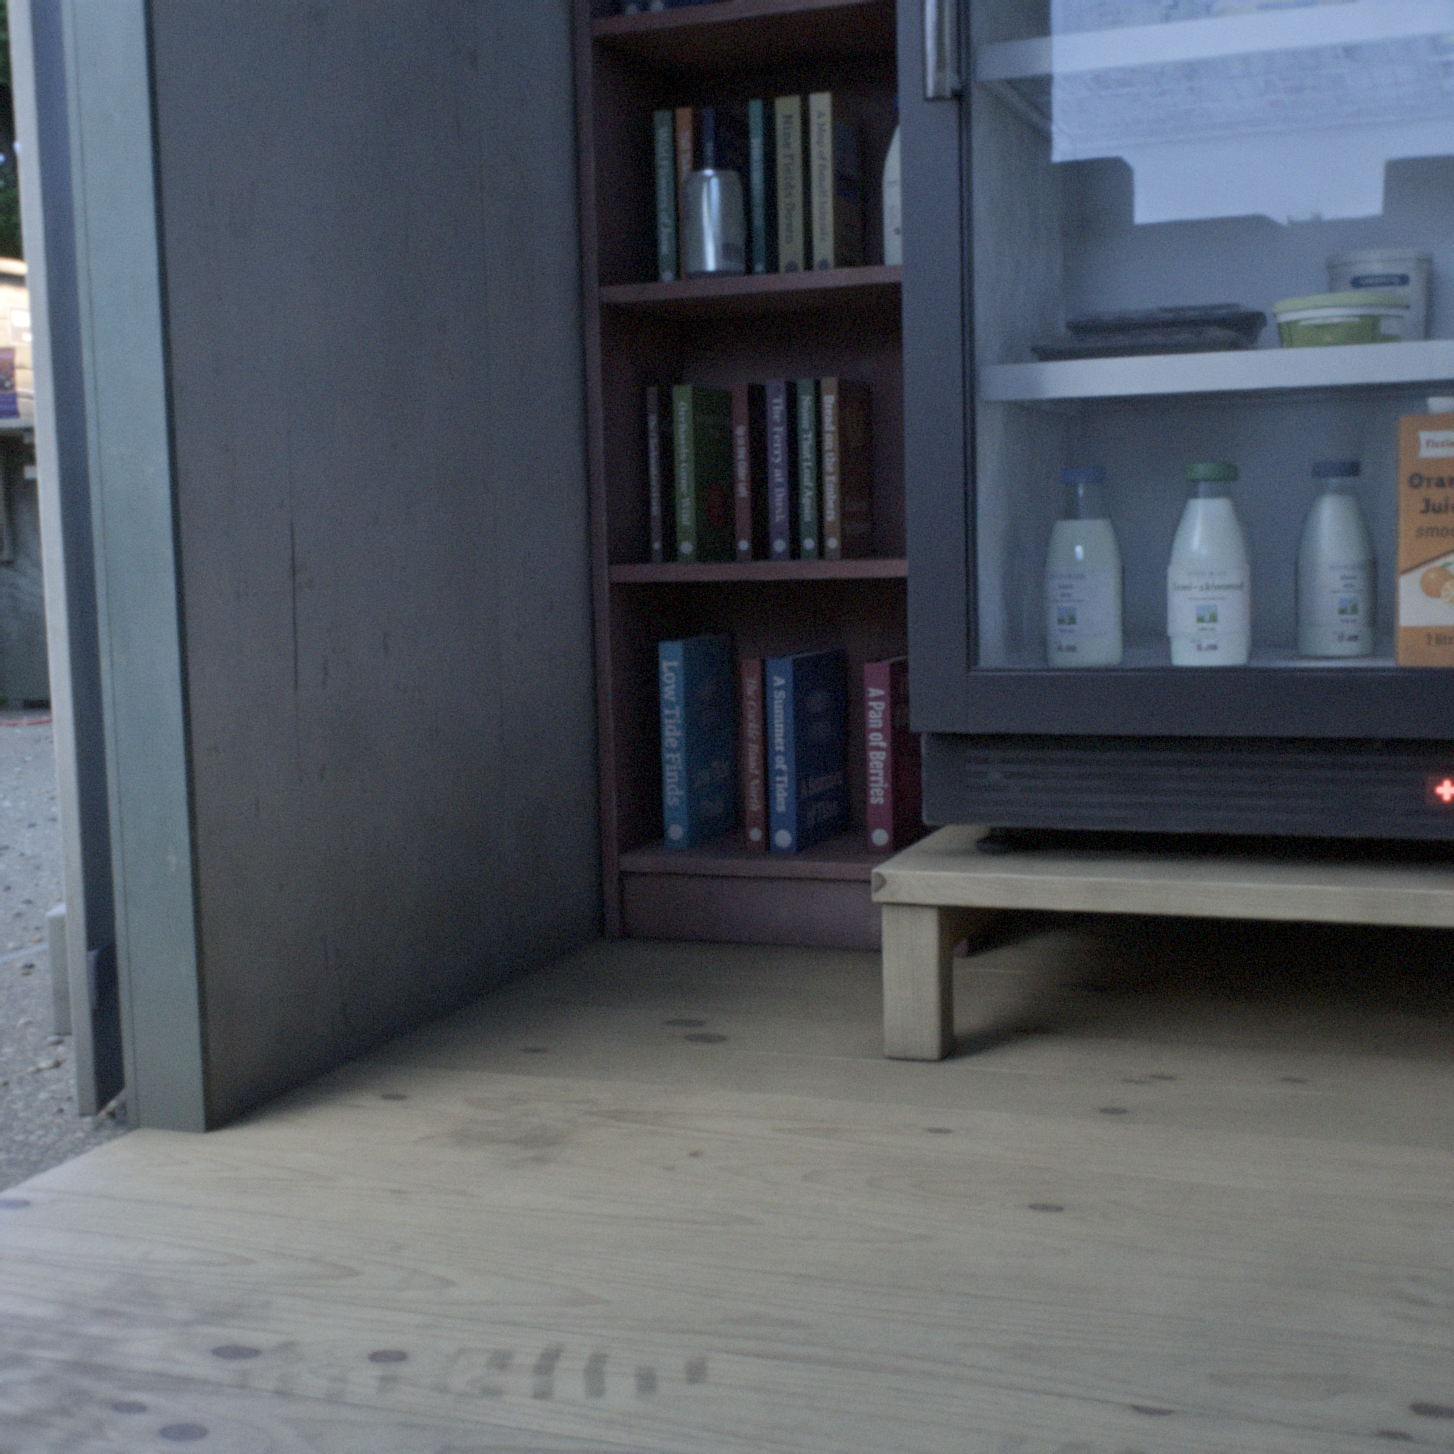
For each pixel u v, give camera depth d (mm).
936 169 1604
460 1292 1195
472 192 1920
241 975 1573
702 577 2131
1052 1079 1614
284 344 1621
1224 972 1974
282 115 1614
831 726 2274
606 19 2104
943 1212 1311
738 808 2401
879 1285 1188
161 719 1503
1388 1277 1180
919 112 1604
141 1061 1542
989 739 1672
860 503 2247
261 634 1594
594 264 2136
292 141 1628
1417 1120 1480
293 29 1628
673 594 2347
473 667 1932
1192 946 2097
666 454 2259
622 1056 1720
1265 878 1576
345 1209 1348
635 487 2238
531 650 2050
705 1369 1077
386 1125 1538
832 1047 1731
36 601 5510
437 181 1855
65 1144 1527
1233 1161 1398
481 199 1937
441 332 1865
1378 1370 1053
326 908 1689
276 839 1617
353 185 1717
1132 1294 1164
